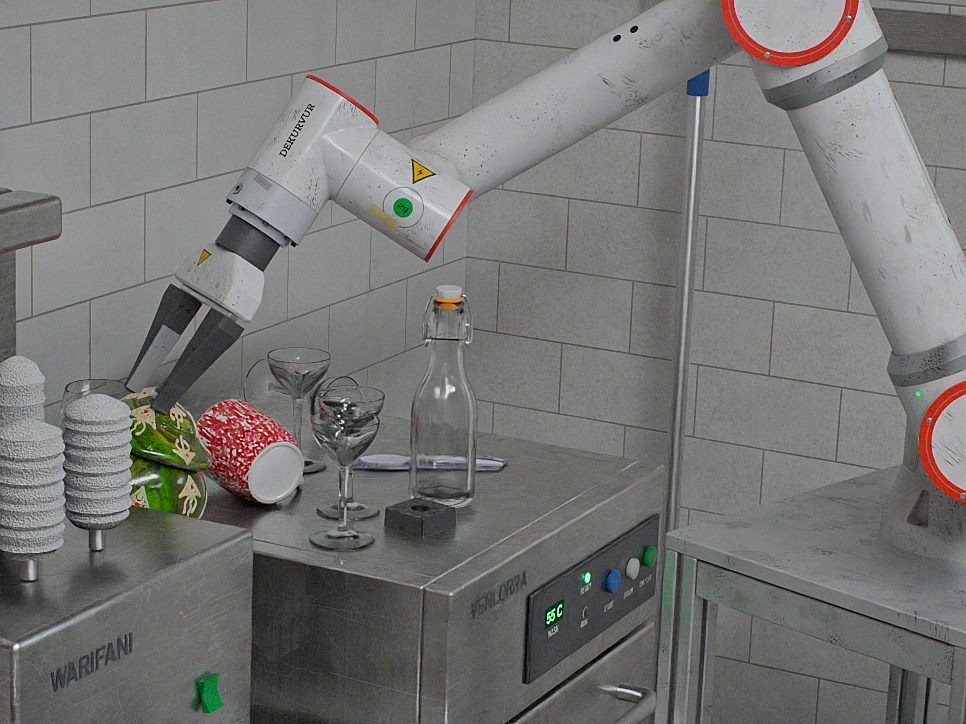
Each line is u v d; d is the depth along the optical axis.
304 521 2.369
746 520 2.409
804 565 2.284
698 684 2.394
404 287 3.250
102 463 1.994
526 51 3.295
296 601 2.269
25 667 1.835
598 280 3.314
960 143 3.047
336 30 2.997
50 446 1.915
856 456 3.193
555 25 3.268
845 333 3.166
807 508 2.455
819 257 3.162
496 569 2.265
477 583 2.233
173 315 2.273
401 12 3.134
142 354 2.271
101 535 2.030
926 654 2.164
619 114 2.308
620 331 3.314
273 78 2.884
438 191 2.234
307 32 2.937
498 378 3.416
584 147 3.284
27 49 2.464
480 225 3.381
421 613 2.210
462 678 2.234
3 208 2.063
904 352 2.175
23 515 1.919
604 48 2.288
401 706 2.239
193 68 2.733
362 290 3.150
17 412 1.969
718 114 3.187
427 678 2.219
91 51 2.560
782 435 3.236
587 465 2.588
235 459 2.379
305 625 2.270
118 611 1.935
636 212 3.268
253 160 2.245
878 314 2.184
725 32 2.261
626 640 2.584
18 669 1.830
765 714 3.329
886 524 2.364
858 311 3.152
